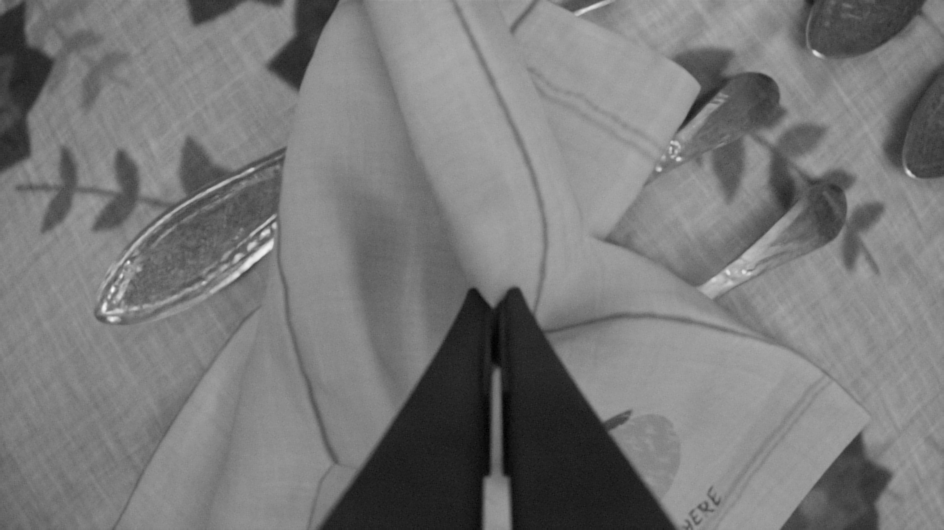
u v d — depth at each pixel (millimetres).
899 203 175
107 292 173
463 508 71
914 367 171
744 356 153
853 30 171
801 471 167
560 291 158
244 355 170
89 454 179
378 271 156
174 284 174
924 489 168
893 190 175
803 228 166
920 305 173
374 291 154
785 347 154
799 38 180
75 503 178
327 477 162
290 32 185
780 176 177
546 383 100
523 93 145
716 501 169
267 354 153
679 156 168
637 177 159
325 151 155
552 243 146
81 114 187
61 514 178
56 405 180
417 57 138
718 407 167
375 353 147
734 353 152
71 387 181
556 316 159
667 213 178
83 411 180
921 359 171
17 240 185
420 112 137
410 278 167
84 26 189
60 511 178
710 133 168
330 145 156
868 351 172
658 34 181
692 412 169
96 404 180
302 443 149
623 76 159
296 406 148
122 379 180
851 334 173
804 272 175
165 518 170
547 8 169
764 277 175
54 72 188
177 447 167
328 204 150
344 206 152
